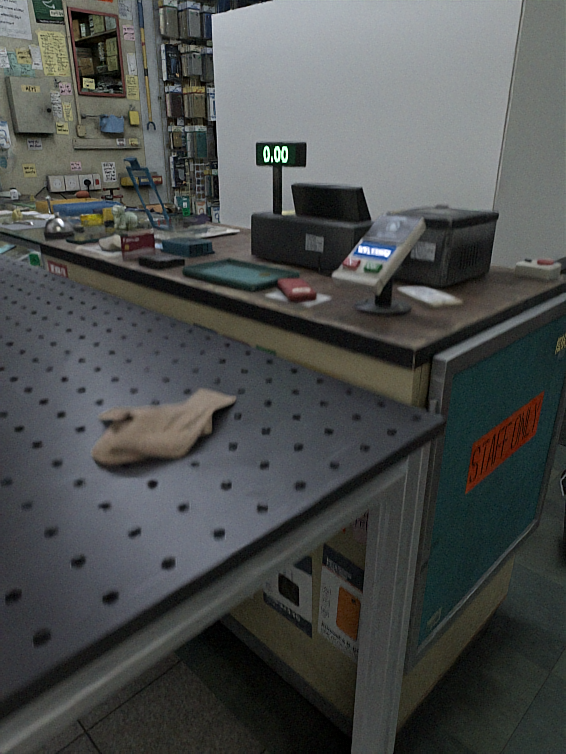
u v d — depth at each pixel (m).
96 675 0.396
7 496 0.510
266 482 0.530
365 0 1.447
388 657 0.762
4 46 2.768
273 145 1.163
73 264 1.385
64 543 0.450
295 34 1.631
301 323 0.850
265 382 0.751
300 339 0.870
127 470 0.550
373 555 0.722
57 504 0.499
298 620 1.099
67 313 1.063
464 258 1.015
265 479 0.535
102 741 1.157
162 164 3.569
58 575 0.417
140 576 0.416
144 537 0.457
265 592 1.160
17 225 1.783
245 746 1.146
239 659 1.339
